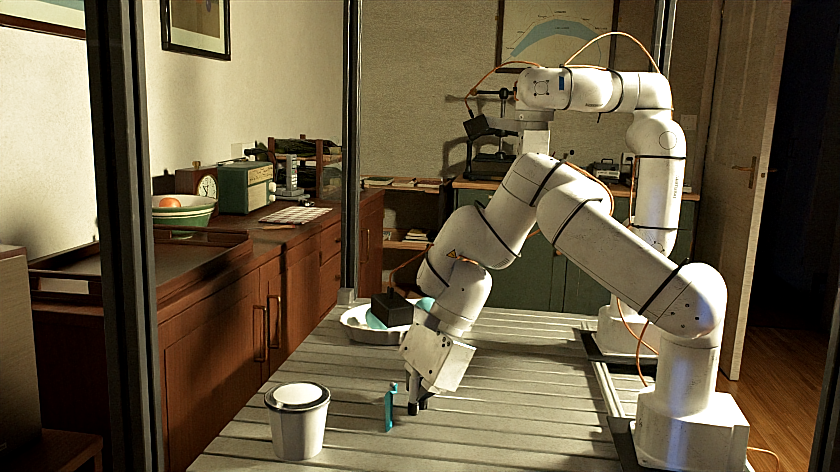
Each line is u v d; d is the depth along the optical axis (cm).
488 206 100.7
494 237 99.0
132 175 65.5
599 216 82.3
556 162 95.7
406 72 387.3
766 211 534.9
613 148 376.6
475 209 100.7
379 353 134.3
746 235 296.8
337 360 129.8
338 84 385.6
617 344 130.7
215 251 159.2
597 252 81.9
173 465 123.7
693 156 370.5
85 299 116.9
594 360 128.5
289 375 121.8
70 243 161.0
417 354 107.6
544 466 93.4
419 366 106.1
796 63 494.6
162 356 117.7
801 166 474.3
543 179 94.6
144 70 66.5
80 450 101.5
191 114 216.0
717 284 82.8
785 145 506.2
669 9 146.1
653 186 116.1
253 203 219.0
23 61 142.1
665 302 78.8
